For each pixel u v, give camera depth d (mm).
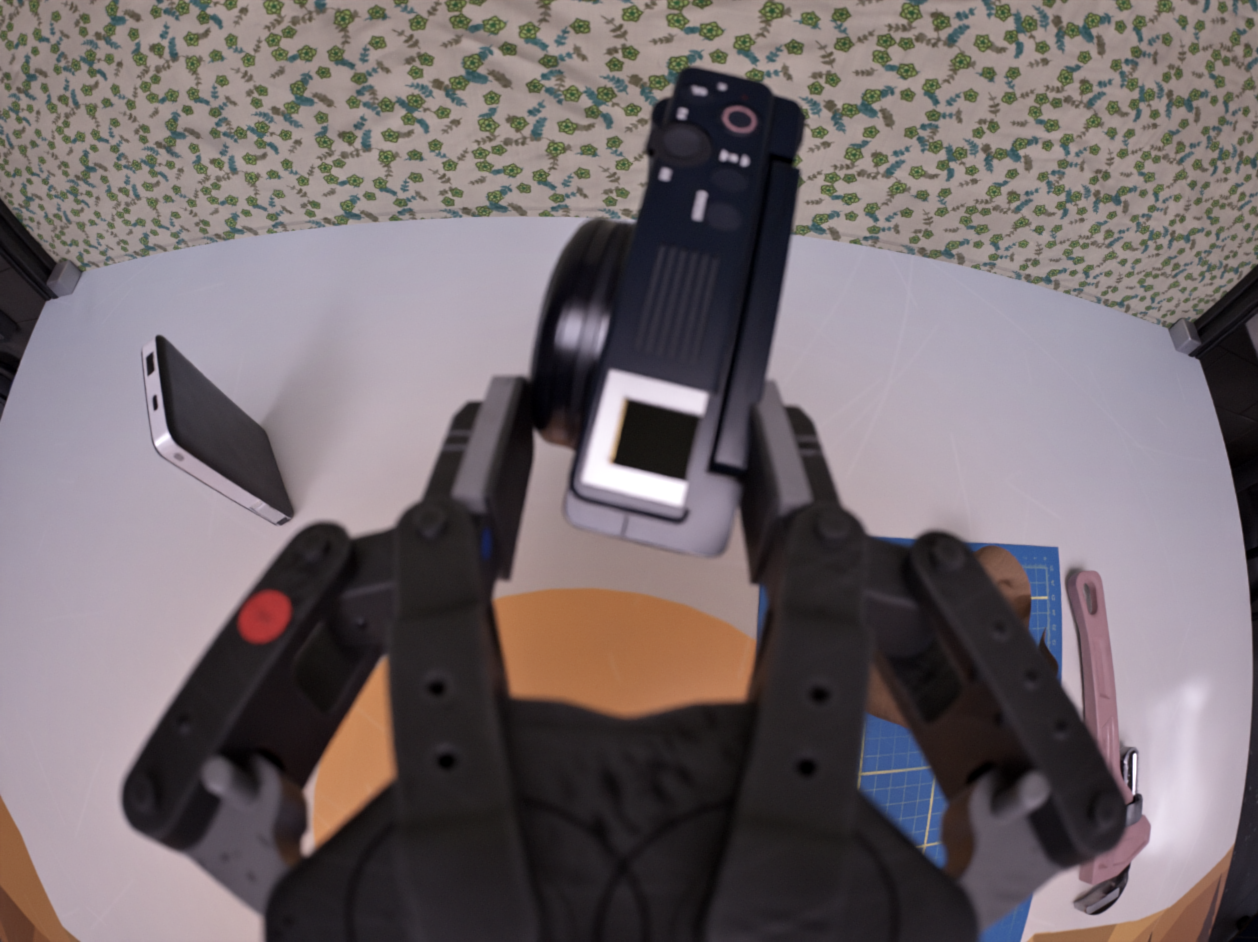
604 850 51
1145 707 270
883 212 355
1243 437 948
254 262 372
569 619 293
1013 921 218
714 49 252
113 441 316
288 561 78
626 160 335
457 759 56
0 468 300
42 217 289
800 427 110
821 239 390
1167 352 387
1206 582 303
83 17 143
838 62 248
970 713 66
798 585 76
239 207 348
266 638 67
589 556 305
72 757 229
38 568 275
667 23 238
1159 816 234
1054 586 301
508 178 351
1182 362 385
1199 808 229
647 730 62
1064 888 225
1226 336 338
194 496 306
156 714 254
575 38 249
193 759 52
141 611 276
